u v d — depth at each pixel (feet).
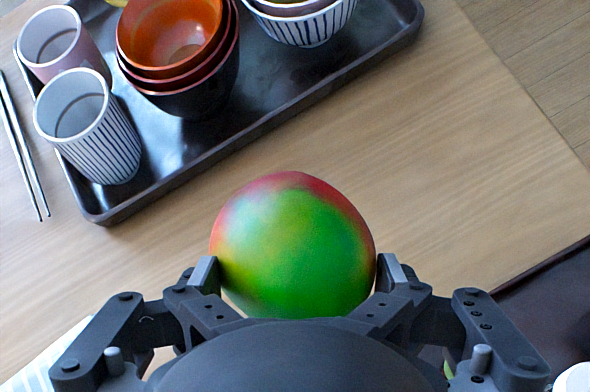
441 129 1.527
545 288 1.346
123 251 1.695
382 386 0.267
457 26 1.587
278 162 1.631
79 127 1.652
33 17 1.604
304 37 1.520
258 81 1.689
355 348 0.293
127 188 1.719
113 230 1.722
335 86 1.598
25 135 1.902
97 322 0.508
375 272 0.682
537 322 1.333
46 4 2.022
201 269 0.641
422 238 1.470
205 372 0.282
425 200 1.492
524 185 1.434
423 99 1.561
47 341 1.688
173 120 1.735
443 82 1.558
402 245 1.479
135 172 1.720
